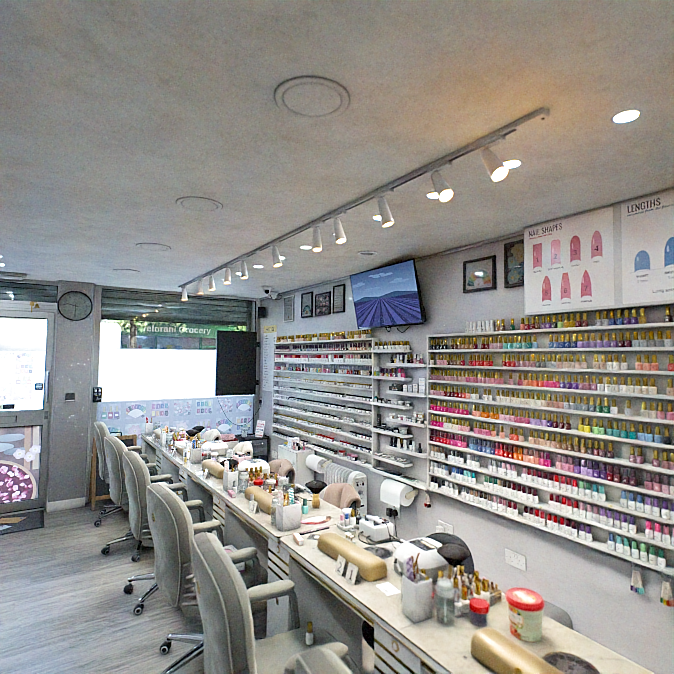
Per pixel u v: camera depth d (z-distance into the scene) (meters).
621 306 2.423
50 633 2.861
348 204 2.495
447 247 3.462
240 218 2.785
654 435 2.304
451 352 3.505
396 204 2.505
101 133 1.754
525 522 2.857
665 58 1.306
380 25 1.172
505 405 3.005
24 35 1.237
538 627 1.484
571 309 2.644
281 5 1.111
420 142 1.789
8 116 1.650
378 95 1.475
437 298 3.655
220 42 1.241
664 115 1.602
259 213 2.684
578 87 1.435
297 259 3.929
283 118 1.621
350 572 1.851
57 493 5.073
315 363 5.216
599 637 2.556
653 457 2.307
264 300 6.482
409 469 3.854
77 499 5.163
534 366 2.861
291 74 1.372
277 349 6.018
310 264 4.134
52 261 4.147
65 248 3.637
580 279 2.607
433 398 3.626
